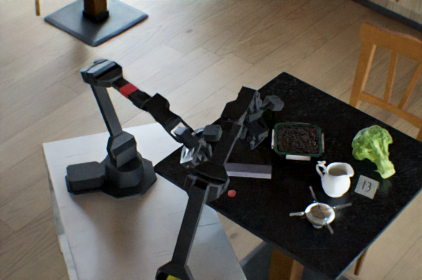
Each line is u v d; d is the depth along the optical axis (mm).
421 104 3973
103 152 2740
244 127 2406
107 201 2569
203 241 2460
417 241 3289
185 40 4301
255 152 2586
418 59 2886
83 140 2781
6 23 4373
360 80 3075
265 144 2616
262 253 3196
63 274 3093
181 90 3978
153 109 2284
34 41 4251
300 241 2310
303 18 4511
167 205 2567
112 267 2368
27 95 3907
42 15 4442
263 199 2431
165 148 2767
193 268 2379
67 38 4280
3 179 3468
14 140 3659
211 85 4017
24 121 3761
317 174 2521
